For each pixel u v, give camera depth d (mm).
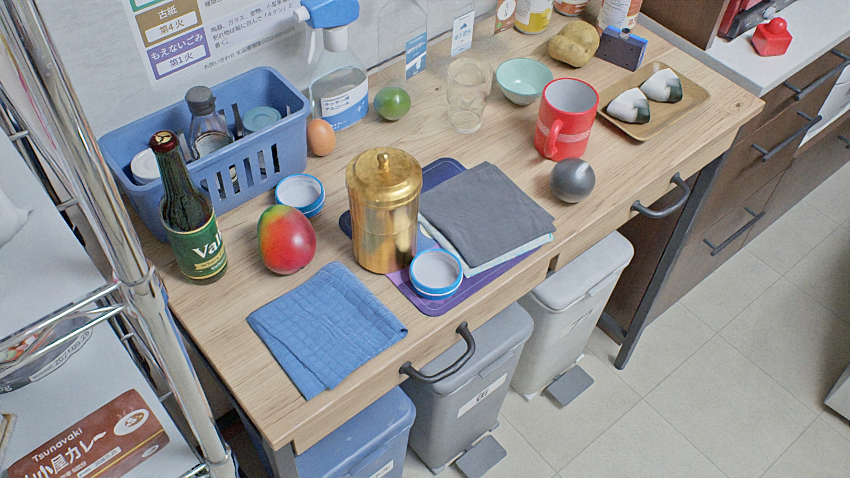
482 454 1696
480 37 1289
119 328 1204
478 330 1411
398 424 1288
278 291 942
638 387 1858
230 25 990
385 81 1207
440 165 1086
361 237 916
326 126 1061
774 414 1823
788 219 2227
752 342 1951
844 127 1940
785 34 1257
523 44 1281
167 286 942
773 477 1722
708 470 1728
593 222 1034
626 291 1792
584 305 1573
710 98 1176
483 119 1157
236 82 1016
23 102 893
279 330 897
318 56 1130
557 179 1016
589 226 1032
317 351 882
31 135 689
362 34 1162
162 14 914
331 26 997
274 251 917
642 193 1090
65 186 652
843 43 1443
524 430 1776
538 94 1134
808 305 2031
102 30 876
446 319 923
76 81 896
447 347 1001
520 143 1126
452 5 1258
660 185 1156
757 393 1858
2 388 854
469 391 1432
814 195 2293
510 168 1092
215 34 983
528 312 1562
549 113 1047
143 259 547
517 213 1020
